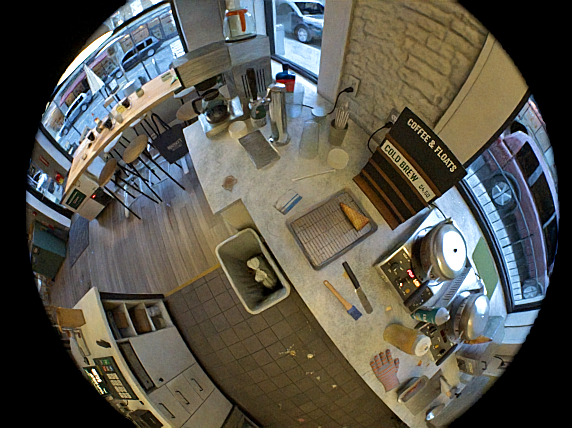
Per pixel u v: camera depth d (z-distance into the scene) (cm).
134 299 90.6
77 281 122.5
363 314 57.1
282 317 134.9
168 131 123.4
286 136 83.0
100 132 86.4
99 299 53.8
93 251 146.8
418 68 41.7
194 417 45.3
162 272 145.9
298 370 114.8
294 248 67.1
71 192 99.7
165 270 146.9
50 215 96.3
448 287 56.5
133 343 60.3
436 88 41.1
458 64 25.3
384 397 39.5
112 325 63.7
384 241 67.6
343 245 67.1
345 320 56.5
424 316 45.8
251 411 91.5
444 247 43.4
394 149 55.7
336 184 77.3
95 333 40.9
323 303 59.3
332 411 91.4
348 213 67.1
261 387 106.2
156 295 120.5
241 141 84.3
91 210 146.1
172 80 96.9
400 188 61.2
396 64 48.8
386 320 55.4
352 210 66.9
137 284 138.3
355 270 63.6
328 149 84.7
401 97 58.6
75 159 79.9
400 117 47.7
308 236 68.6
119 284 135.2
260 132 86.4
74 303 103.6
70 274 123.2
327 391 103.8
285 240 68.3
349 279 62.4
